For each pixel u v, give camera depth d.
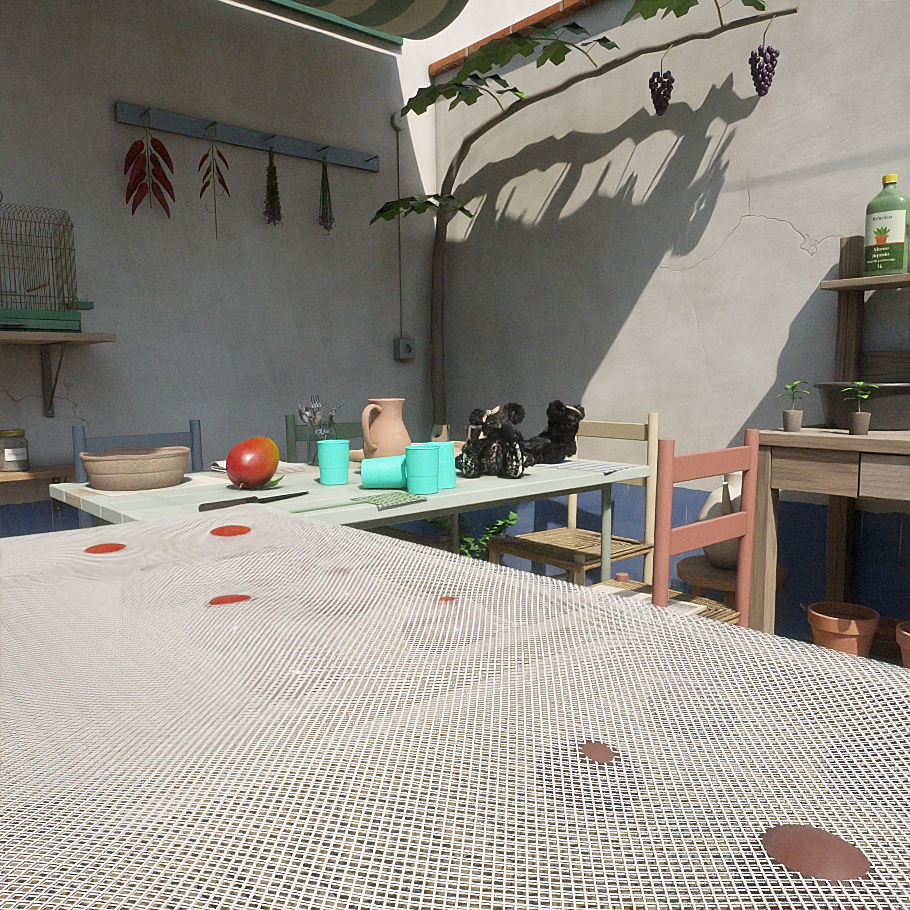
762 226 2.287
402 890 0.297
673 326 2.541
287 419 2.617
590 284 2.784
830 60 2.107
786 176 2.222
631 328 2.666
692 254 2.468
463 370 3.339
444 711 0.391
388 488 1.743
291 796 0.336
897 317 2.032
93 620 0.582
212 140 2.650
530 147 2.947
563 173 2.837
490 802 0.358
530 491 1.810
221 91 2.731
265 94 2.838
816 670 0.440
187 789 0.316
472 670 0.437
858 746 0.367
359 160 3.093
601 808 0.346
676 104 2.468
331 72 3.006
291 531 0.892
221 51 2.720
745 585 1.791
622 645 0.480
